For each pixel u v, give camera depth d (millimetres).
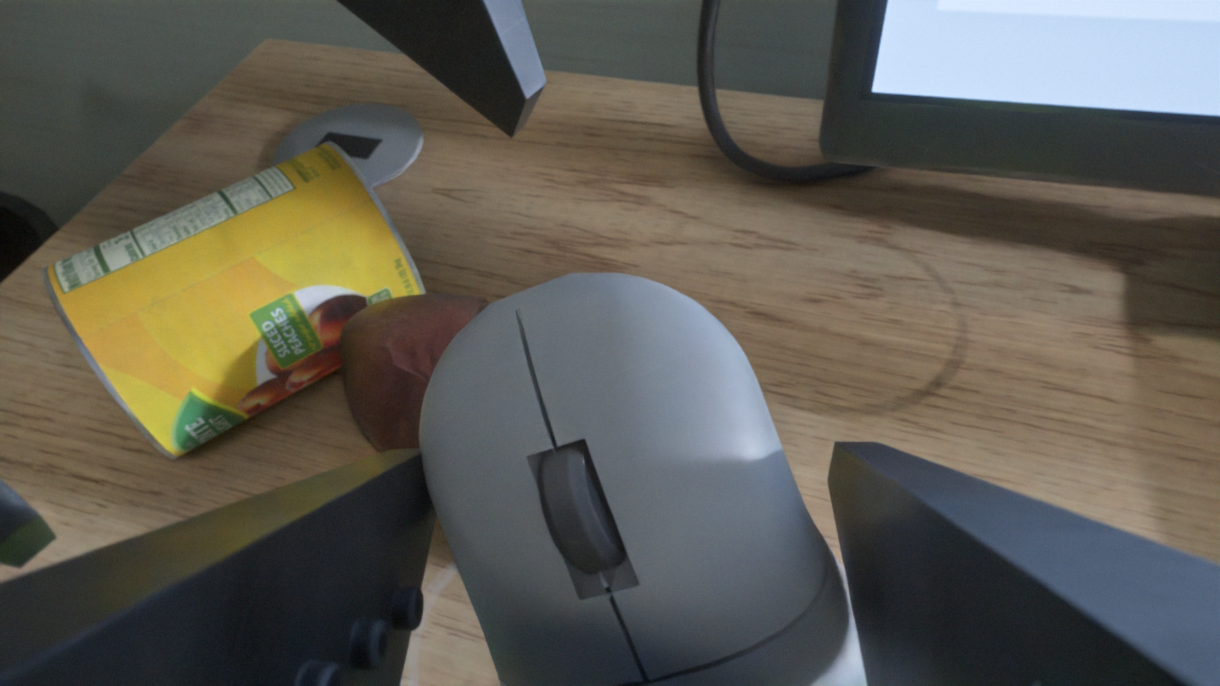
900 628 96
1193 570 62
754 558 113
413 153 417
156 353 263
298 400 323
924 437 289
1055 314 319
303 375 297
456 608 263
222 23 592
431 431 126
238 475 303
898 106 200
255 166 424
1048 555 66
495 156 413
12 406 334
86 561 73
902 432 291
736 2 460
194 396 272
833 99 204
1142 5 170
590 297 118
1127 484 272
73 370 343
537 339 118
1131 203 354
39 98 724
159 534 82
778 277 344
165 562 71
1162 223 345
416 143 422
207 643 69
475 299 278
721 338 117
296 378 295
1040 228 349
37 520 91
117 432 321
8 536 88
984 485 95
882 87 197
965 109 196
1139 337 309
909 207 364
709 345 115
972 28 182
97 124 725
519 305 122
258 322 275
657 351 113
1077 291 326
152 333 262
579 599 116
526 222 379
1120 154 194
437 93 454
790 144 400
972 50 185
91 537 292
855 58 194
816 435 293
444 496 125
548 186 395
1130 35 175
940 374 306
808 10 450
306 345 287
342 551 98
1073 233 346
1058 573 62
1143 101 183
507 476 118
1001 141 199
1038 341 312
